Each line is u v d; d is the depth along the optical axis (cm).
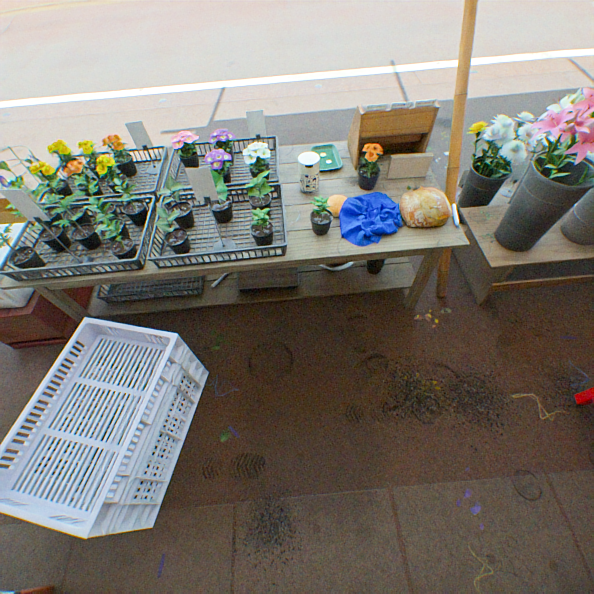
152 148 151.2
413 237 119.1
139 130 135.8
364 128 128.4
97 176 147.2
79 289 166.7
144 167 153.1
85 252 122.5
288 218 128.1
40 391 104.0
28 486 104.2
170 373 113.8
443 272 156.1
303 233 122.9
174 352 116.5
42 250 124.8
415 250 116.7
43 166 128.4
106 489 87.3
